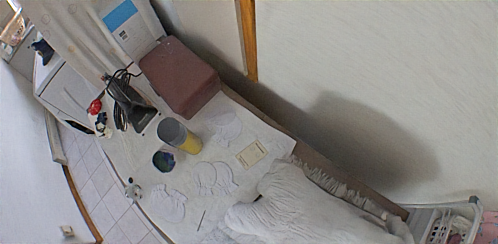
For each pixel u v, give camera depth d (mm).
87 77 592
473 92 159
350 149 588
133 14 523
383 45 255
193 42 890
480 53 125
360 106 401
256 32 476
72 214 675
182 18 658
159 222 399
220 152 526
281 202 257
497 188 137
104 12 470
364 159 568
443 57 181
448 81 193
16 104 657
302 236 216
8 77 616
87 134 774
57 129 1213
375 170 567
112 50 663
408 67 243
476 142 182
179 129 379
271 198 274
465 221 251
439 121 246
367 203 414
